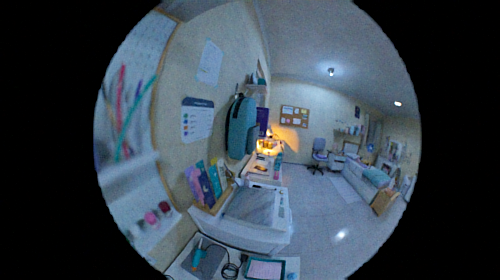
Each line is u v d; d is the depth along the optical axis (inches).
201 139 15.33
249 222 10.27
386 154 56.88
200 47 8.92
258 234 9.25
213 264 5.37
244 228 10.08
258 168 40.80
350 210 35.35
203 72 11.91
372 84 36.49
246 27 18.38
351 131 89.34
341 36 18.00
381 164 59.79
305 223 37.21
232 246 11.32
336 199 51.16
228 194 15.99
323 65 55.50
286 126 110.56
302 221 39.03
